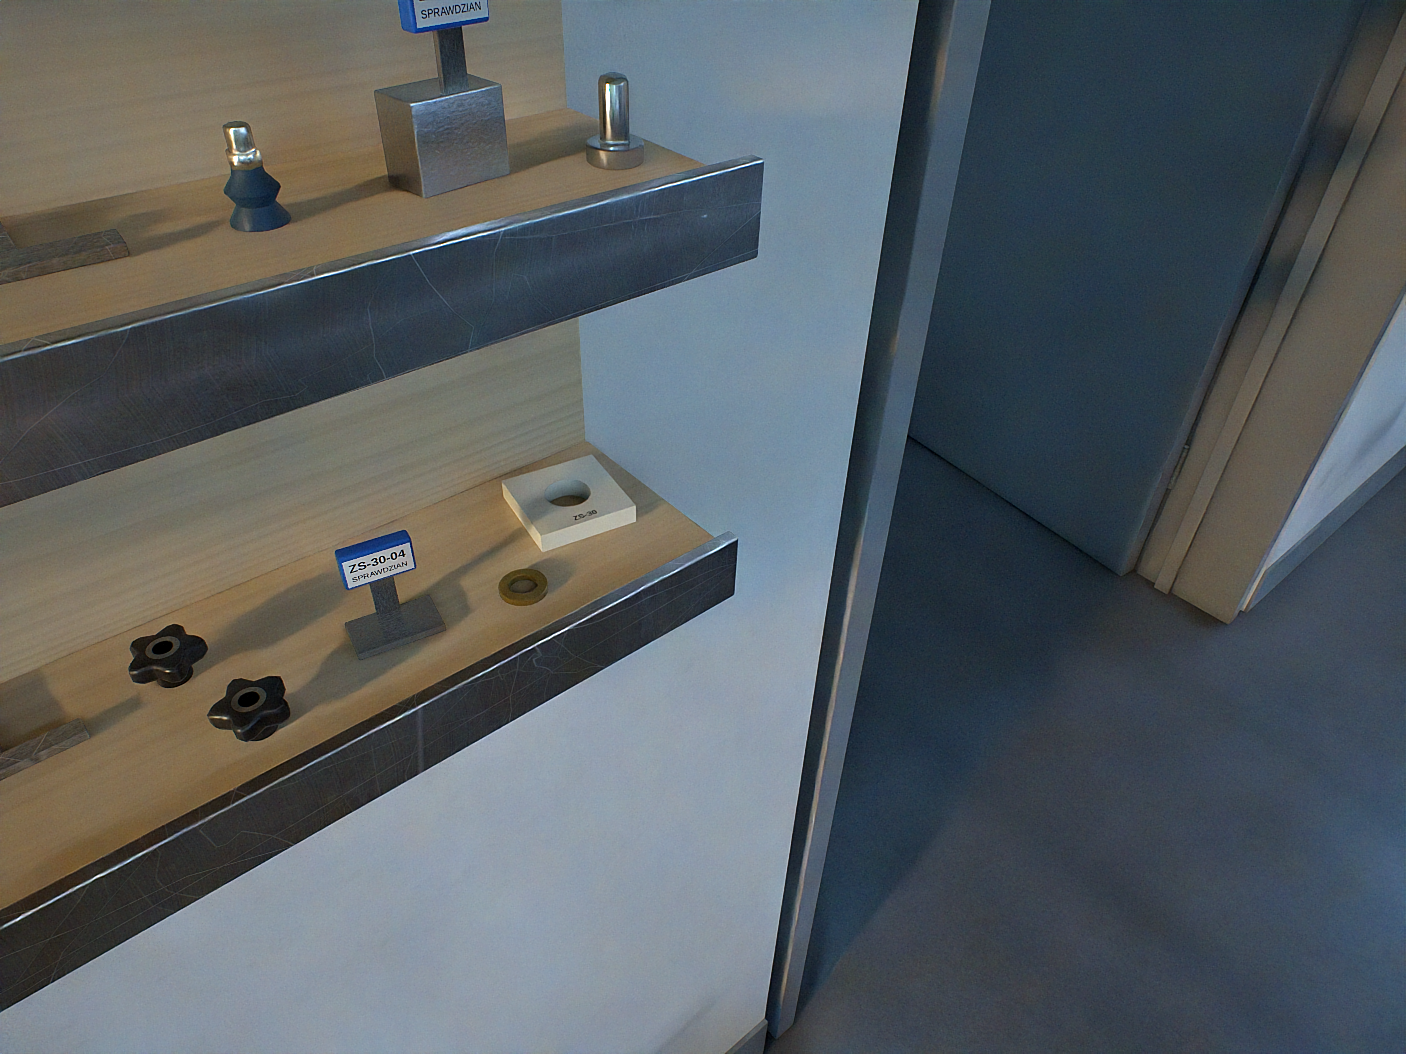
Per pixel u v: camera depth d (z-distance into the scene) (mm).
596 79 362
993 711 1592
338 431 344
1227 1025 1202
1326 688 1652
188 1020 472
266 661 318
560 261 247
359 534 372
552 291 250
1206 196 1475
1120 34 1502
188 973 456
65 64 242
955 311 1978
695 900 803
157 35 251
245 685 293
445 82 255
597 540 372
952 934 1286
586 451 419
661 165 293
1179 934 1295
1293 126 1343
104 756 287
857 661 777
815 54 426
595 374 435
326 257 234
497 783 541
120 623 326
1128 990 1233
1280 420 1555
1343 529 2004
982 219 1843
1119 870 1368
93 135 253
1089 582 1851
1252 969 1259
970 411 2037
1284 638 1745
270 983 499
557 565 360
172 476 312
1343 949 1284
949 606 1788
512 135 312
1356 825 1437
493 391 380
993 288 1876
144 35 249
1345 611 1806
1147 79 1490
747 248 289
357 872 500
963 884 1344
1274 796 1474
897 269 561
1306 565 1909
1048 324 1797
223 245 238
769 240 466
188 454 312
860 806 1440
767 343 504
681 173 264
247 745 292
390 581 327
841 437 596
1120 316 1667
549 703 536
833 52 433
